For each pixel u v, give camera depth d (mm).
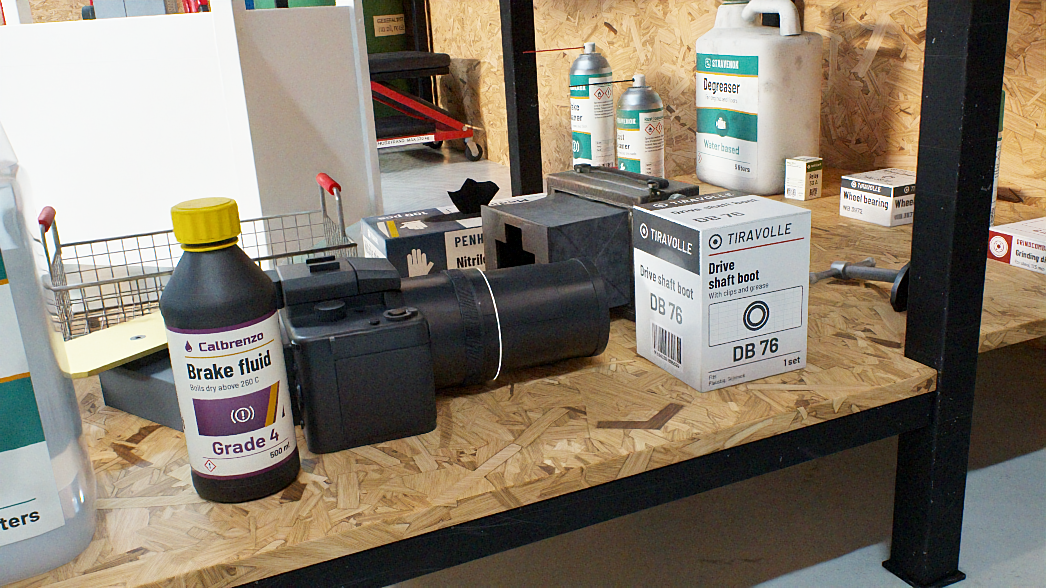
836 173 1492
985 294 893
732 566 837
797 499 938
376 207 1796
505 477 608
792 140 1346
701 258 683
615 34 2165
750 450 675
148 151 1454
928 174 705
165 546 554
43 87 1475
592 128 1374
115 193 1497
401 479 614
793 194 1331
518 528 610
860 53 1474
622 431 662
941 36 672
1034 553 828
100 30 1413
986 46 660
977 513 894
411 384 661
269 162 1455
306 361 635
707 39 1405
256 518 578
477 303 711
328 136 1629
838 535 873
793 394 704
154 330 767
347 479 619
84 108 1465
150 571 529
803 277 725
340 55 1661
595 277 751
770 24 1568
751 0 1377
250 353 574
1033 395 1132
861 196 1186
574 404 710
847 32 1492
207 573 531
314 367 636
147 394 719
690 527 901
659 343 762
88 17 3148
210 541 556
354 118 1720
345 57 1679
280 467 605
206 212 555
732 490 963
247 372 575
